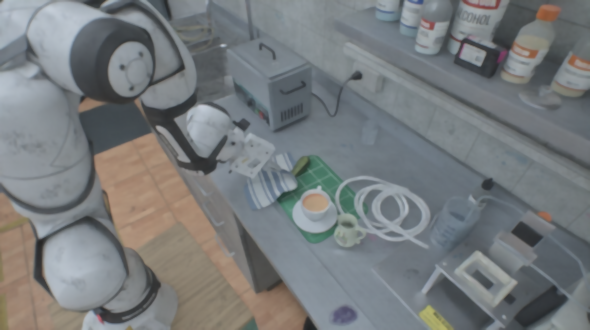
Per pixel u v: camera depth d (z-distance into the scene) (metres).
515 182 0.888
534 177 0.838
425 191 1.005
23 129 0.364
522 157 0.841
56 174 0.411
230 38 1.762
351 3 1.087
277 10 1.470
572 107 0.582
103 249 0.503
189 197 2.130
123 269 0.514
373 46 0.797
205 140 0.745
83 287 0.466
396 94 1.103
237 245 1.331
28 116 0.362
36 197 0.416
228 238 1.474
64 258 0.476
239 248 1.322
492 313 0.614
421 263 0.832
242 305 0.805
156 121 0.595
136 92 0.412
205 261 0.889
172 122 0.600
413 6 0.733
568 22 0.643
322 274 0.825
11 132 0.360
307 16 1.311
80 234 0.506
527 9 0.689
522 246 0.613
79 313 0.799
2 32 0.378
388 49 0.763
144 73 0.404
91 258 0.483
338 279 0.815
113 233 0.551
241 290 1.695
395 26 0.830
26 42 0.361
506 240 0.634
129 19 0.449
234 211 0.977
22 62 0.377
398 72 1.025
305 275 0.824
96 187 0.484
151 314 0.708
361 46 1.138
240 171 0.962
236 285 1.714
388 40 0.776
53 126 0.385
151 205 2.090
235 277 1.744
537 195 0.853
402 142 1.161
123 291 0.615
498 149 0.886
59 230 0.509
